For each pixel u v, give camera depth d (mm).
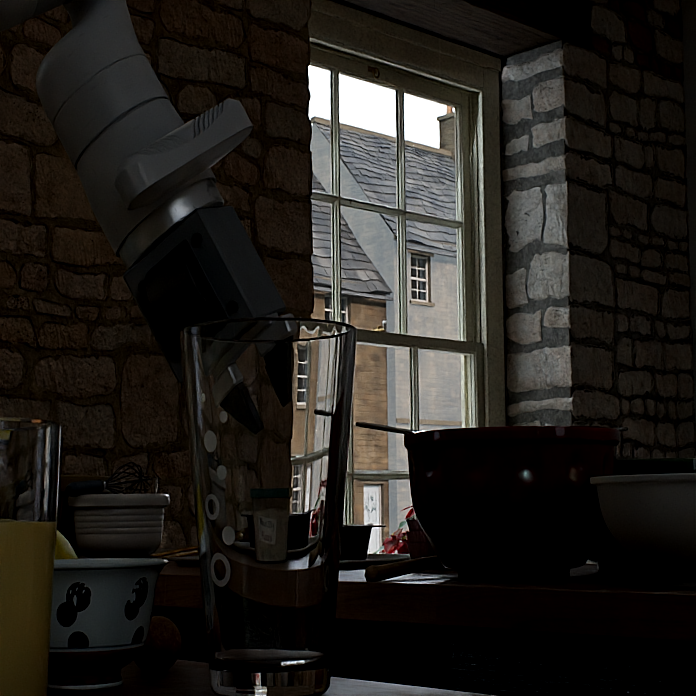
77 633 657
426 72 5262
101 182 822
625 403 5486
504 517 1598
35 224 3634
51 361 3634
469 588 1560
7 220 3574
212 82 4096
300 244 4305
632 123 5671
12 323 3556
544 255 5373
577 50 5440
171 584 1976
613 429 1655
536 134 5431
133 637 673
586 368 5319
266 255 4199
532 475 1592
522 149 5485
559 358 5288
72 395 3677
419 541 2037
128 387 3804
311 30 4849
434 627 1651
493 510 1598
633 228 5618
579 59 5436
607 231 5483
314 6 4845
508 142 5543
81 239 3727
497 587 1530
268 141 4243
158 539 2464
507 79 5563
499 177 5537
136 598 672
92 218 3762
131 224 817
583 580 1635
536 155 5432
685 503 1416
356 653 1834
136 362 3829
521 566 1621
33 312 3610
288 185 4284
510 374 5462
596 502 1629
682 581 1469
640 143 5707
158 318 800
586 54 5474
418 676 1653
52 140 3688
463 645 1628
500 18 5140
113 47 827
